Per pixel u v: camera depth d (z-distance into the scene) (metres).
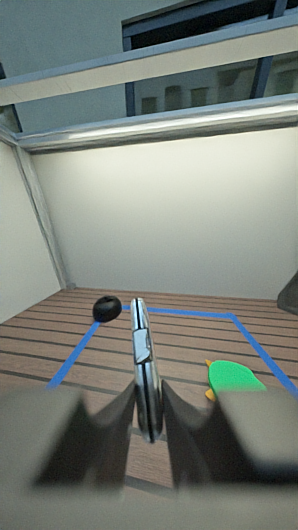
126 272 0.612
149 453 0.172
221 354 0.310
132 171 0.440
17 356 0.308
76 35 0.558
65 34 0.562
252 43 0.218
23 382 0.254
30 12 0.554
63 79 0.268
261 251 0.484
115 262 0.599
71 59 0.590
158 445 0.178
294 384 0.249
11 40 0.599
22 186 0.470
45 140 0.407
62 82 0.273
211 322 0.420
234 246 0.491
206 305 0.517
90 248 0.588
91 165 0.450
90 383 0.252
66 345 0.337
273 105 0.314
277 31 0.205
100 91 0.617
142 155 0.417
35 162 0.473
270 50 0.227
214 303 0.531
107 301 0.446
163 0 0.484
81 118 0.672
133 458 0.168
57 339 0.357
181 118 0.347
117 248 0.567
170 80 0.665
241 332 0.377
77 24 0.545
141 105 0.723
